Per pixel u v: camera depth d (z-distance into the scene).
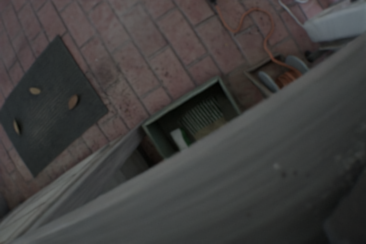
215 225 0.102
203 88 0.718
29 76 0.945
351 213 0.067
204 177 0.097
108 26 0.867
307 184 0.093
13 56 0.941
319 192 0.093
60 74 0.925
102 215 0.108
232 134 0.093
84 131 0.971
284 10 0.776
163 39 0.858
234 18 0.809
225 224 0.102
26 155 1.047
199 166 0.096
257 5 0.786
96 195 0.419
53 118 0.977
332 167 0.090
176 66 0.875
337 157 0.089
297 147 0.090
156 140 0.791
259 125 0.090
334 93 0.083
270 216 0.098
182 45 0.855
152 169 0.117
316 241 0.100
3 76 0.972
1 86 0.986
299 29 0.784
